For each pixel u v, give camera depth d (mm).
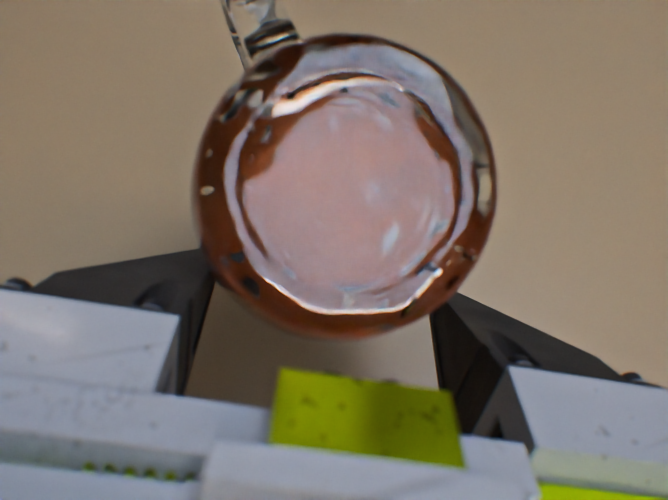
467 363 135
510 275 272
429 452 78
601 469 101
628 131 313
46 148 312
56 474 76
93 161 308
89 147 312
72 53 346
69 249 282
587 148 308
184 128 318
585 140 310
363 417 81
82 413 83
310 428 77
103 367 93
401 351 255
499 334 139
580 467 100
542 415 104
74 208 293
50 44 350
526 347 132
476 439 94
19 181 302
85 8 365
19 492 73
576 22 354
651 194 293
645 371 250
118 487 76
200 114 322
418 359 253
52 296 108
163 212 292
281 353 255
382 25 355
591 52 342
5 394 84
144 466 84
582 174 300
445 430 82
